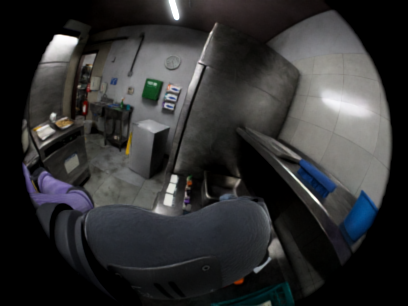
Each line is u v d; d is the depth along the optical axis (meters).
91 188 0.959
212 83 0.656
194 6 0.810
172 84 1.940
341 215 0.091
